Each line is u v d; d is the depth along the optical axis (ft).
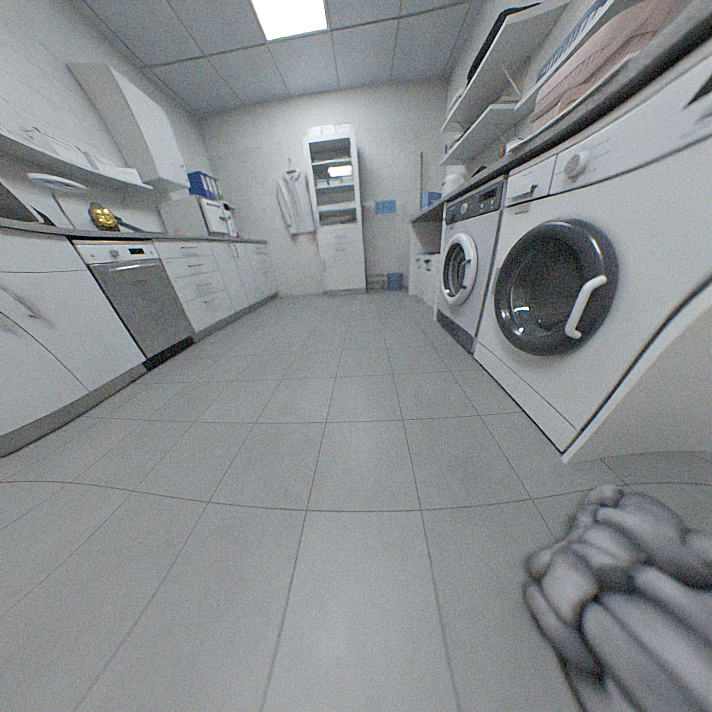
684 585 0.713
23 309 2.131
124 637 0.900
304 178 7.562
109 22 4.080
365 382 3.006
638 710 0.561
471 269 2.966
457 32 4.529
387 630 0.872
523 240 1.791
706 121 0.791
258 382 3.237
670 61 0.920
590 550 0.761
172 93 5.430
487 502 1.406
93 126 3.847
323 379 3.170
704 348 0.889
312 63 5.080
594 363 1.312
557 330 1.575
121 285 3.245
